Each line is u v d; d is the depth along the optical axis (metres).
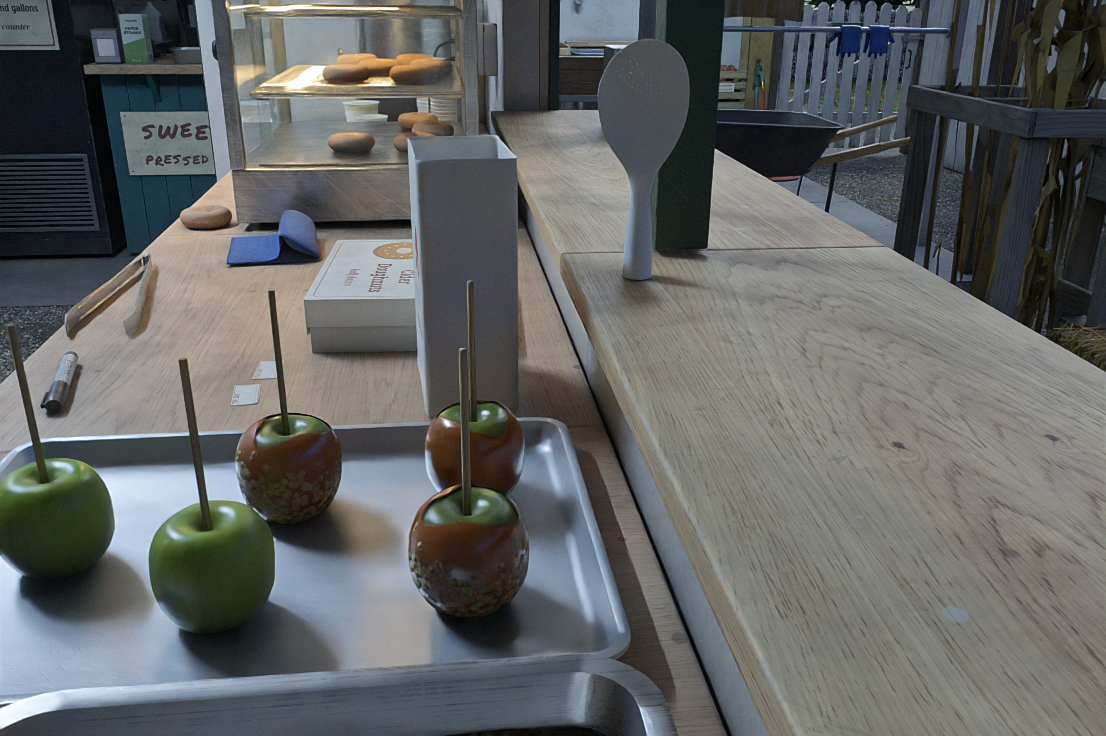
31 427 0.617
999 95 3.092
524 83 2.052
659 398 0.624
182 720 0.448
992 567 0.445
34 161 4.495
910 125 7.952
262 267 1.362
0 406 0.907
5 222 4.582
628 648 0.586
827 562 0.447
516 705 0.468
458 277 0.846
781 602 0.418
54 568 0.624
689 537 0.486
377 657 0.573
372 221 1.635
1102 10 2.527
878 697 0.362
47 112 4.421
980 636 0.397
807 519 0.483
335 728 0.459
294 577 0.649
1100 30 2.560
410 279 1.098
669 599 0.634
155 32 6.805
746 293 0.841
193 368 1.003
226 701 0.448
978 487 0.517
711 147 0.921
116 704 0.443
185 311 1.176
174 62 4.469
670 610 0.622
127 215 4.678
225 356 1.036
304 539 0.694
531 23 2.008
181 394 0.939
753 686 0.391
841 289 0.856
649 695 0.453
